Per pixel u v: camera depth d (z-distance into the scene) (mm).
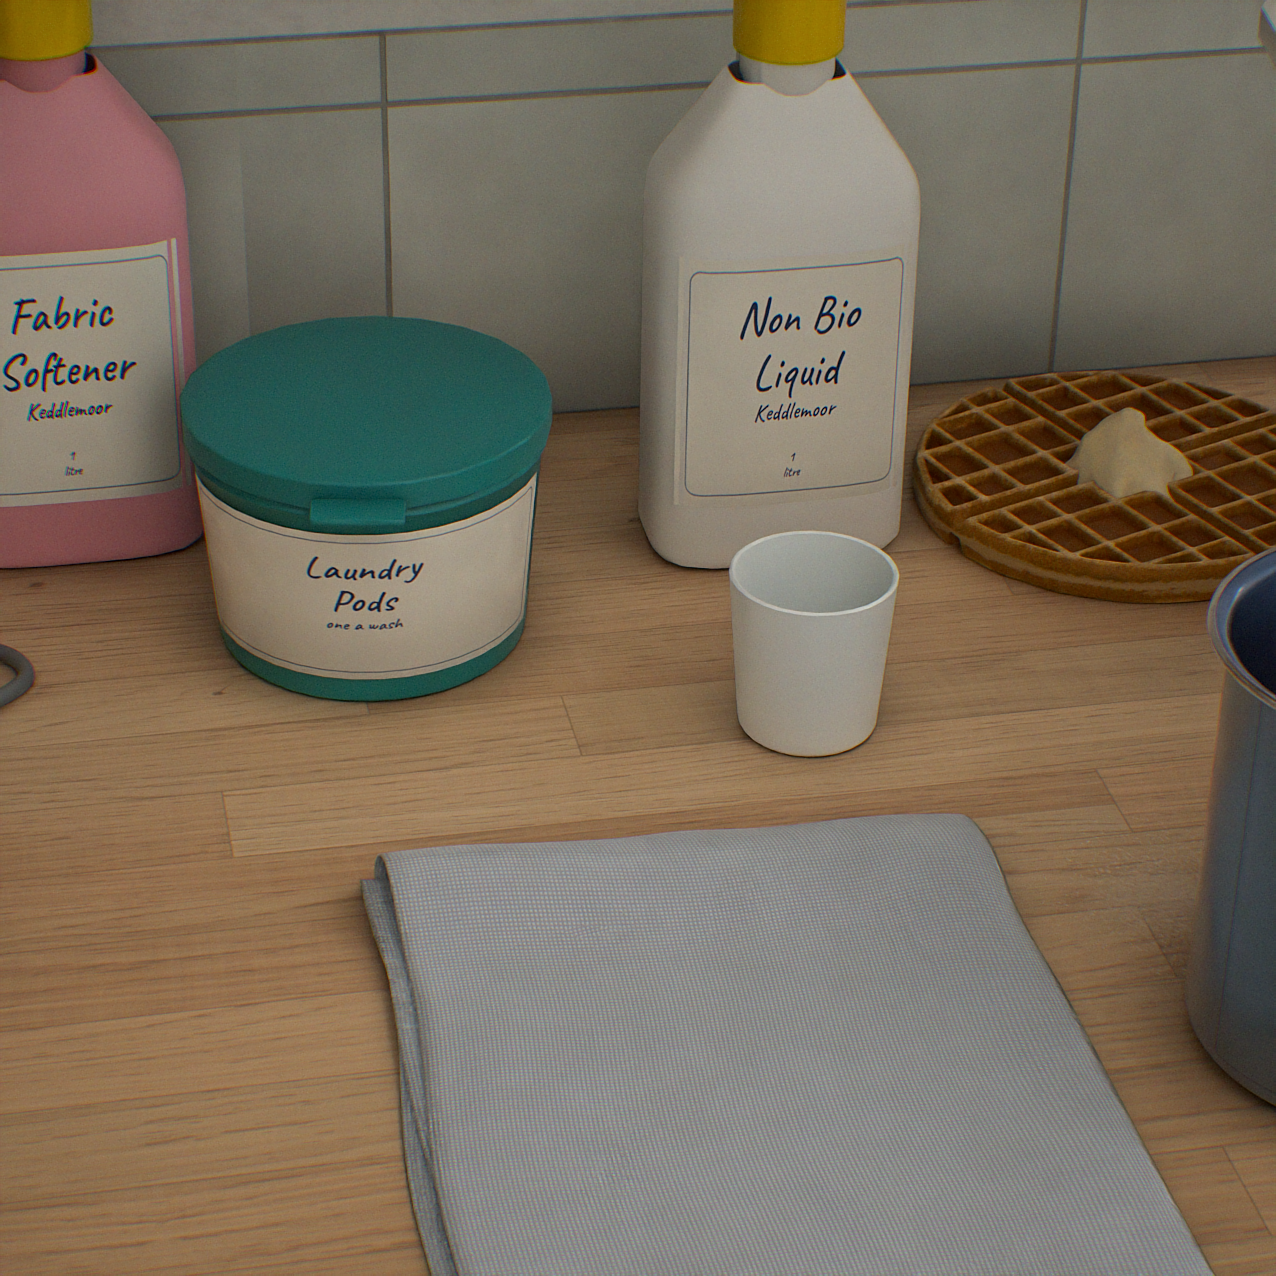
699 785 1167
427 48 1317
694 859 1095
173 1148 991
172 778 1166
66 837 1133
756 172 1215
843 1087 1012
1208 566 1277
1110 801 1162
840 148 1220
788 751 1182
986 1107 1004
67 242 1222
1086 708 1216
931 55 1364
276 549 1178
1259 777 963
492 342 1251
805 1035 1034
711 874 1090
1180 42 1384
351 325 1262
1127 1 1369
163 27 1298
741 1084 1013
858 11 1347
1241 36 1389
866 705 1179
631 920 1078
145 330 1248
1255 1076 1008
